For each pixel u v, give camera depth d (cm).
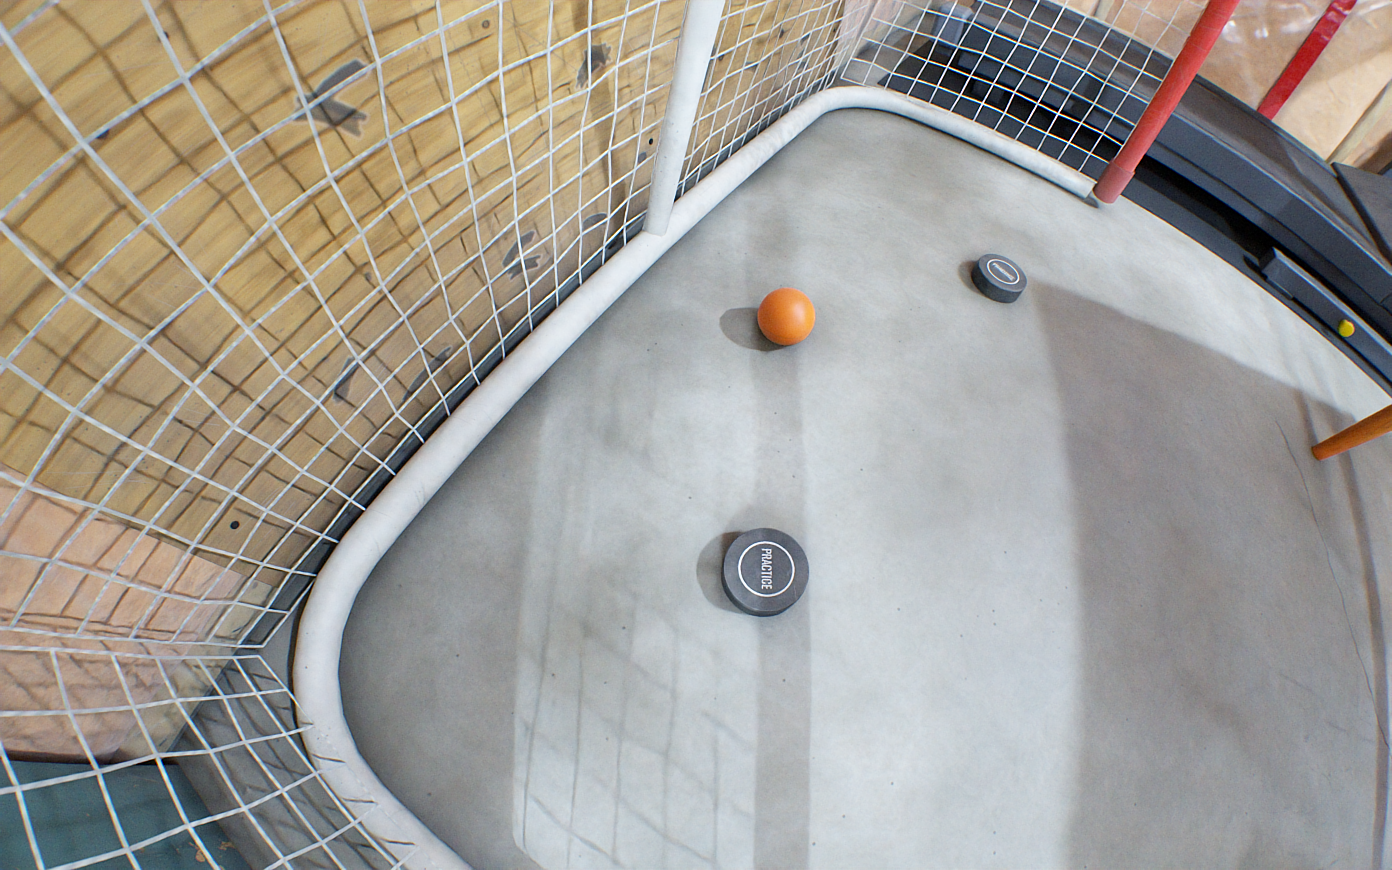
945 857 33.5
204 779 33.3
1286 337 64.1
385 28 24.3
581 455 49.9
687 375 54.5
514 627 42.1
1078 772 36.0
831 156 76.1
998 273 60.6
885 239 66.2
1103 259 68.1
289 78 21.3
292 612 41.5
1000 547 46.0
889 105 83.3
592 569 44.7
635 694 39.9
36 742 20.6
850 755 37.7
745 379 54.4
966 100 91.3
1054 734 37.7
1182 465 50.6
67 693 22.8
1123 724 37.6
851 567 45.1
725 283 61.1
